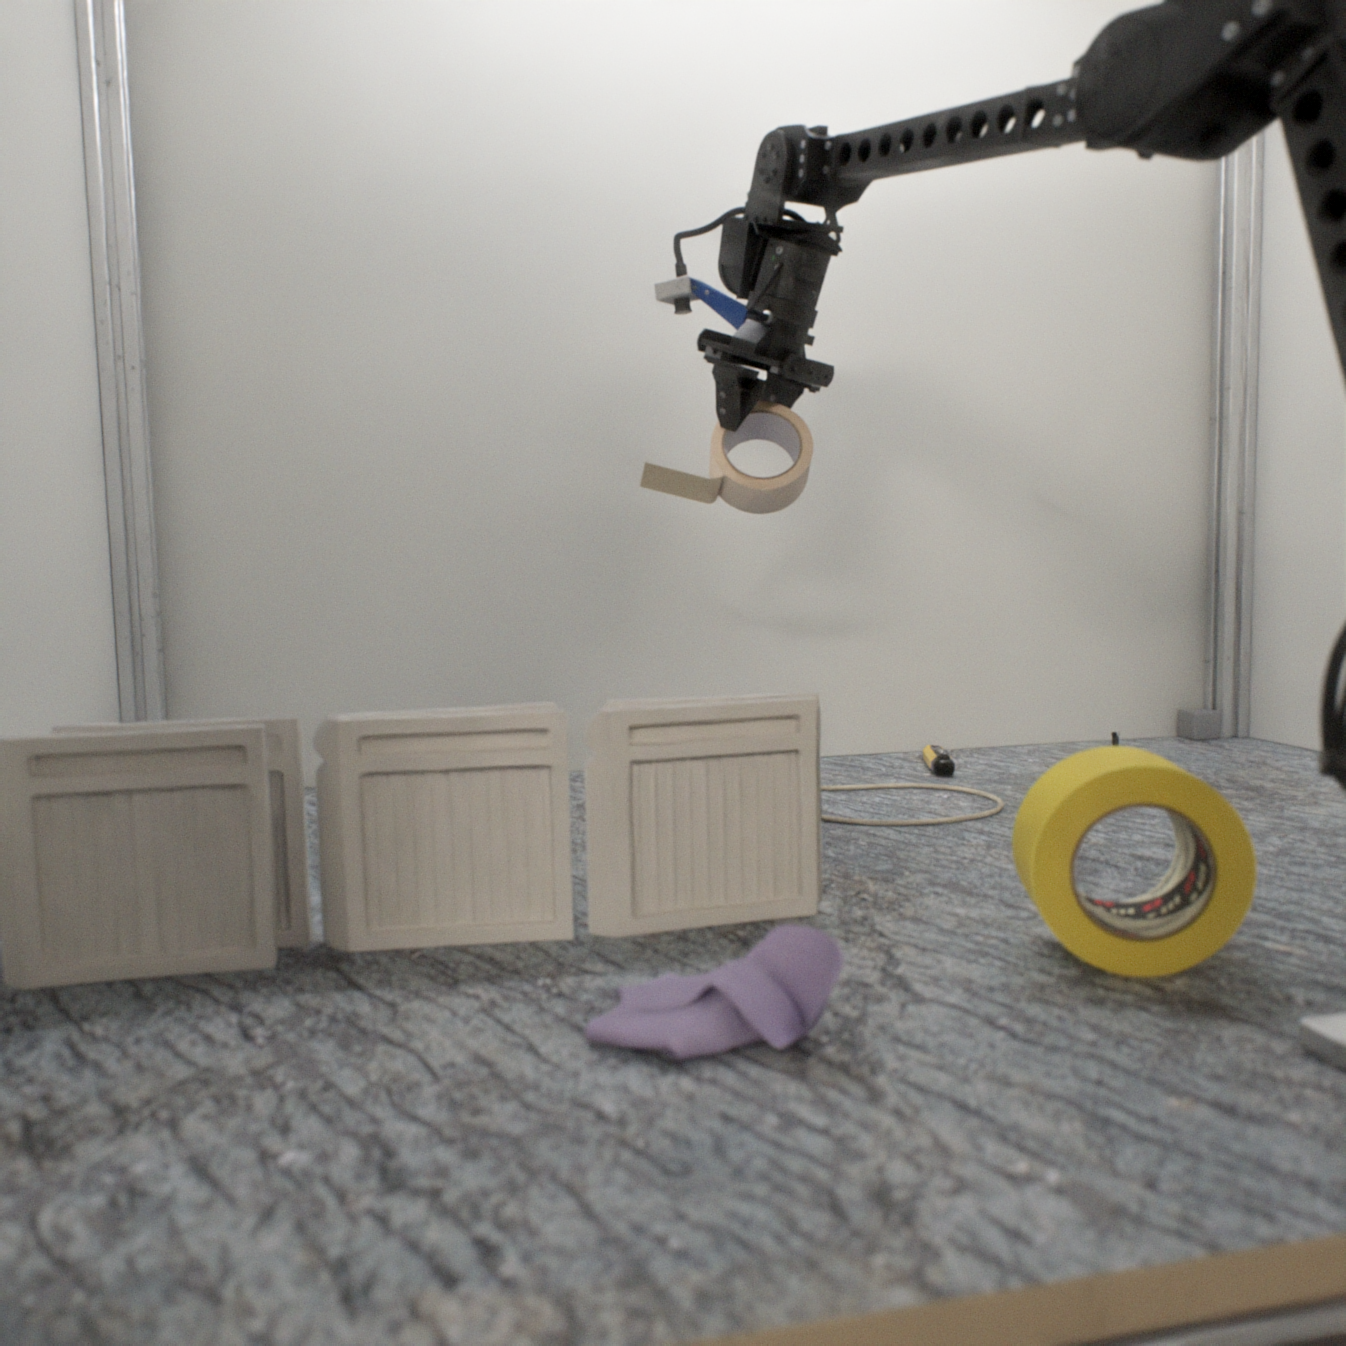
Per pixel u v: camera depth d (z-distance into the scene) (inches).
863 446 58.18
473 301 53.56
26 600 38.20
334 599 53.39
